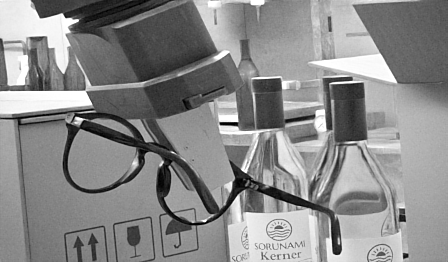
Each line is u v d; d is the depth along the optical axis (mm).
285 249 1372
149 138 898
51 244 841
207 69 697
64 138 847
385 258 1190
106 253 873
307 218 1383
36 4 720
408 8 888
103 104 763
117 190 879
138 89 705
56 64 5339
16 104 911
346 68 998
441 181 945
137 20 699
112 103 749
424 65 928
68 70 5299
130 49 700
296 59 4561
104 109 766
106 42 715
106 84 749
